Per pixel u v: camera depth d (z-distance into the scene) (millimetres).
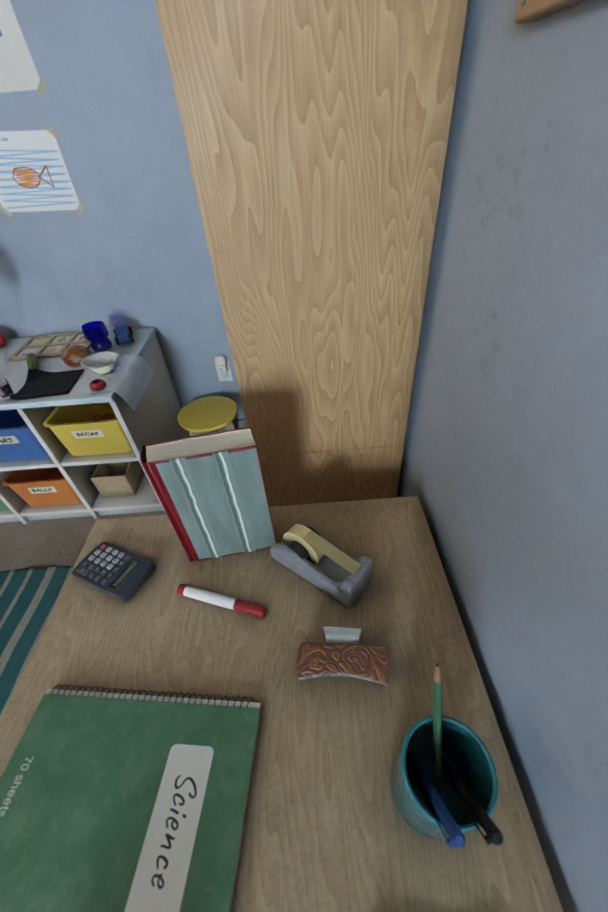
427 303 593
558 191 282
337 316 565
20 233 1419
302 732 422
